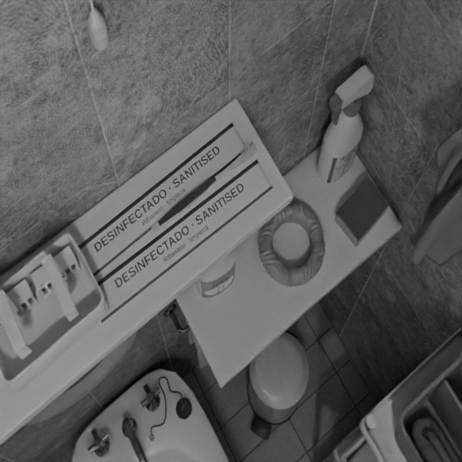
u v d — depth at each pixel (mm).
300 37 1018
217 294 1296
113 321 900
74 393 1328
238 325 1290
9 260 907
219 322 1292
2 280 916
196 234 938
